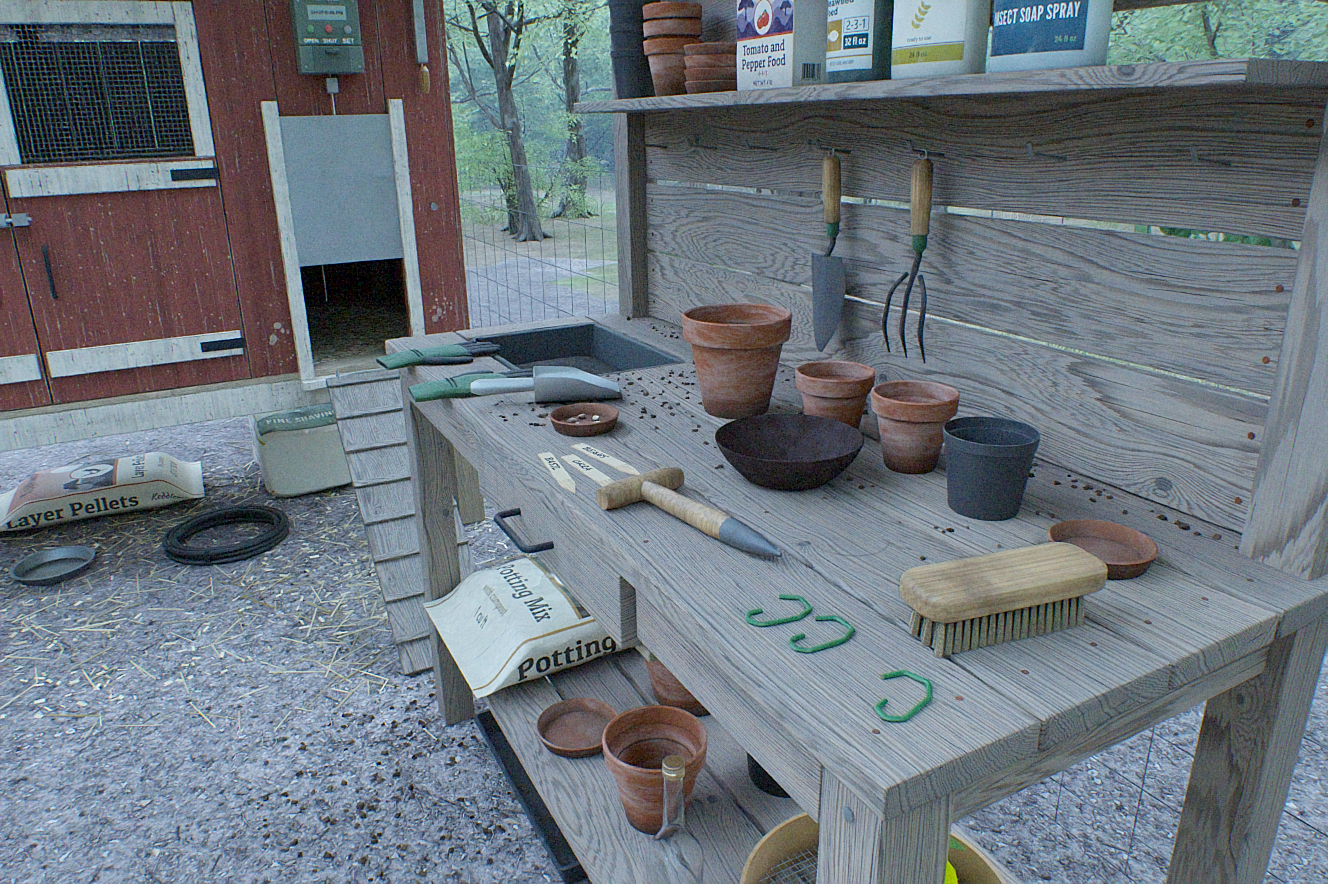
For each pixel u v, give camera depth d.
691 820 1.406
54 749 2.043
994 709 0.665
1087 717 0.677
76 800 1.883
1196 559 0.880
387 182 2.714
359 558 2.951
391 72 2.649
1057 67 0.904
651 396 1.450
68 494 3.191
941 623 0.725
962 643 0.737
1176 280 0.942
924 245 1.215
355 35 2.504
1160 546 0.909
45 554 2.953
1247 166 0.858
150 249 2.489
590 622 1.774
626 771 1.314
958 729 0.644
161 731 2.104
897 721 0.653
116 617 2.611
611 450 1.214
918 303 1.287
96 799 1.886
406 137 2.719
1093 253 1.024
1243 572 0.852
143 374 2.567
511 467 1.221
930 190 1.189
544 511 1.136
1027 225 1.098
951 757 0.616
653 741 1.448
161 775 1.957
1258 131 0.843
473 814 1.835
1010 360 1.157
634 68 1.703
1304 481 0.822
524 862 1.711
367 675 2.314
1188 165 0.909
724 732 1.610
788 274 1.553
